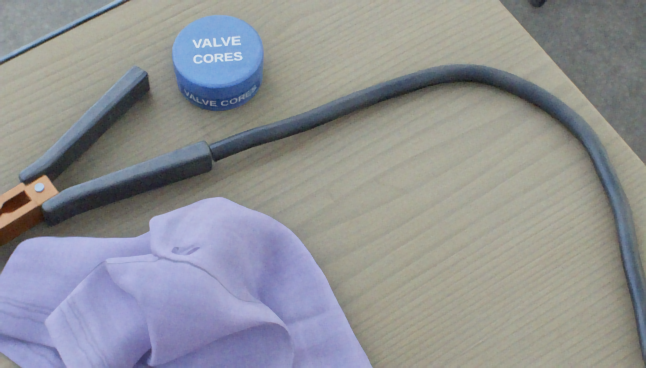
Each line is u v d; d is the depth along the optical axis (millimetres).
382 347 810
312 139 882
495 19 934
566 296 829
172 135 882
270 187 864
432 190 865
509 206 860
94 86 900
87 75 905
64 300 801
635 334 817
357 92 888
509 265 839
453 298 827
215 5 936
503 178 870
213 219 802
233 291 792
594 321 821
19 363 799
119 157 873
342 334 796
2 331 802
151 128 885
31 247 822
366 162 874
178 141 880
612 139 886
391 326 817
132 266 776
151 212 854
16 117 887
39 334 804
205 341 772
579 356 809
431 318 820
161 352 774
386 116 892
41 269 816
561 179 871
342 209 857
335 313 802
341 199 861
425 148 880
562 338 815
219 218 803
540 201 862
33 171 844
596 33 2060
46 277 813
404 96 900
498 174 872
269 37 923
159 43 919
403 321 819
